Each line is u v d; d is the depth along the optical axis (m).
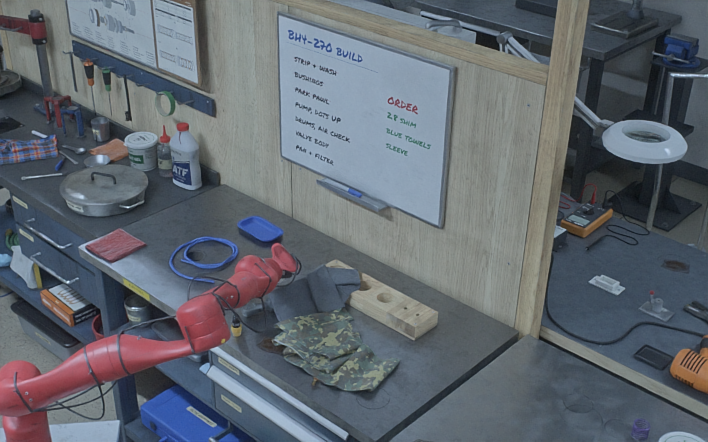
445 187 2.416
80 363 1.912
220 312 1.931
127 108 3.268
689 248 2.787
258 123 2.874
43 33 3.476
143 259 2.688
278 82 2.713
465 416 2.132
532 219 2.263
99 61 3.353
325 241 2.790
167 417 2.997
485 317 2.467
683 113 4.541
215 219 2.894
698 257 2.743
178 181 3.108
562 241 2.803
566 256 2.737
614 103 5.237
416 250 2.594
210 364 2.504
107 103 3.460
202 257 2.733
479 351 2.341
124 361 1.908
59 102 3.473
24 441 1.990
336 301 2.476
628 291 2.583
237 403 2.477
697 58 4.431
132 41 3.166
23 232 3.244
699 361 2.200
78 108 3.406
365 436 2.079
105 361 1.907
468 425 2.106
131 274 2.620
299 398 2.211
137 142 3.169
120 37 3.208
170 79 3.116
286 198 2.918
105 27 3.251
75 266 3.052
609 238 2.830
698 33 4.752
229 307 1.967
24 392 1.910
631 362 2.312
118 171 3.072
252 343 2.355
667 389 2.241
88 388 1.944
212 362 2.489
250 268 2.203
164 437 2.987
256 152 2.937
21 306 3.756
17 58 3.826
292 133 2.755
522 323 2.415
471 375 2.299
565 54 2.027
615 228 2.883
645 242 2.813
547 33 4.491
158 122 3.267
